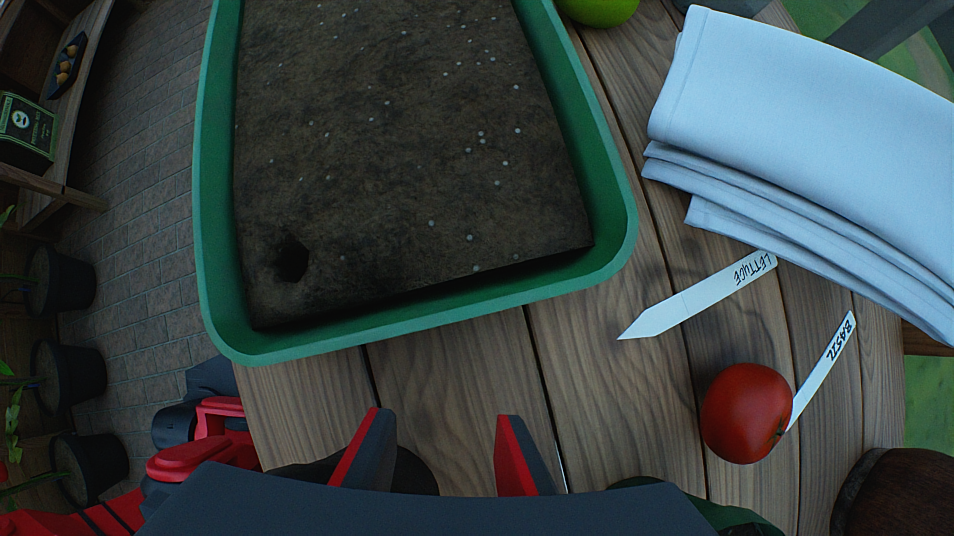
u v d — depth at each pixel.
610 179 0.167
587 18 0.209
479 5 0.188
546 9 0.173
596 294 0.213
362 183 0.172
